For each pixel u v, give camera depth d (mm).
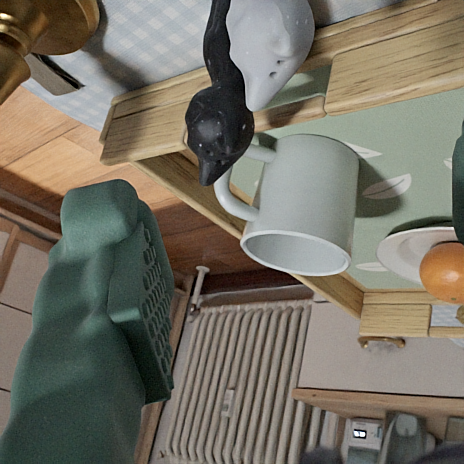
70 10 353
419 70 285
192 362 2276
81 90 458
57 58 425
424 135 400
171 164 486
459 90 352
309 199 405
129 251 116
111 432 84
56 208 2272
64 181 2018
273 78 220
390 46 302
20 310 2196
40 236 2287
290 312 2037
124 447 89
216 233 2153
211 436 2049
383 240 523
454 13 286
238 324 2187
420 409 1245
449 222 501
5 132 1777
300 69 345
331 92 315
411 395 1273
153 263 128
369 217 529
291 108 328
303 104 324
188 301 2684
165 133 392
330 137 427
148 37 386
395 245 537
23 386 92
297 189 408
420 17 298
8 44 344
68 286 112
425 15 297
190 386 2241
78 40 378
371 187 480
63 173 1959
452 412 1198
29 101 1580
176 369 2553
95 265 114
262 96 223
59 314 107
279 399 1894
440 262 509
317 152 420
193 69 407
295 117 326
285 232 397
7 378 2136
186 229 2180
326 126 415
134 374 105
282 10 203
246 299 2404
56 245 127
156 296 117
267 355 2010
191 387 2242
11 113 1662
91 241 120
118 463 83
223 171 288
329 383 1429
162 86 418
